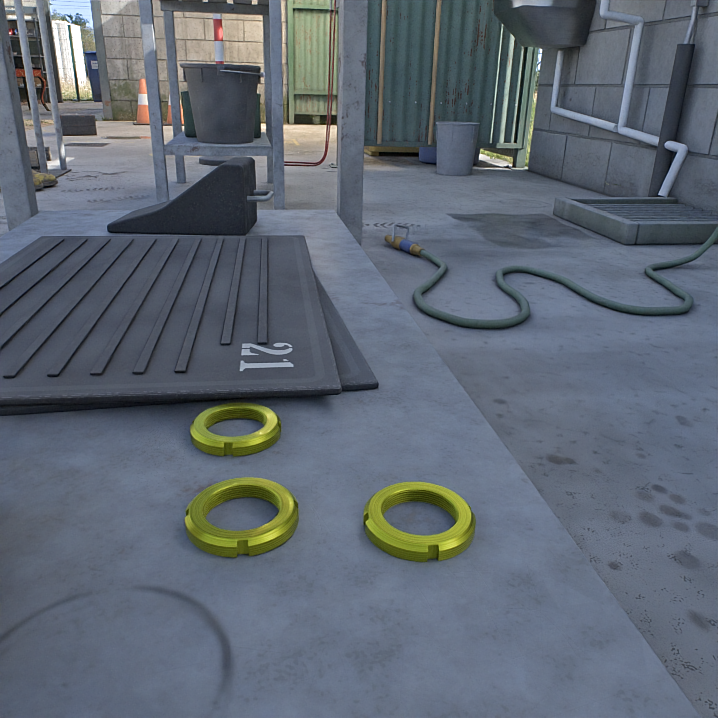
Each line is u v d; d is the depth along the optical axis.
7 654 0.243
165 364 0.458
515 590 0.282
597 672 0.243
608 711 0.228
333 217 1.076
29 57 2.776
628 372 1.089
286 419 0.421
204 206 0.905
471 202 2.702
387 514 0.330
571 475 0.790
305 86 7.609
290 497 0.326
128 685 0.232
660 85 2.588
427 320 1.307
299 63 7.505
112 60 7.387
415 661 0.246
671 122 2.431
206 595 0.274
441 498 0.334
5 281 0.626
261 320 0.542
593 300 1.440
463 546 0.303
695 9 2.301
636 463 0.820
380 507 0.321
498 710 0.227
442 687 0.235
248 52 7.590
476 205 2.635
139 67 7.461
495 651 0.251
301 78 7.568
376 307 0.641
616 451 0.846
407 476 0.363
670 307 1.374
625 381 1.054
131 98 7.573
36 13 12.304
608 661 0.248
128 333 0.513
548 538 0.316
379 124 3.628
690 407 0.972
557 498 0.745
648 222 2.002
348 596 0.276
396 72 3.613
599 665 0.246
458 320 1.272
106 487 0.345
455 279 1.595
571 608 0.273
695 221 2.042
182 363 0.455
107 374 0.440
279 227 0.989
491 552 0.305
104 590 0.275
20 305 0.569
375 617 0.266
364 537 0.313
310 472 0.364
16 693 0.228
